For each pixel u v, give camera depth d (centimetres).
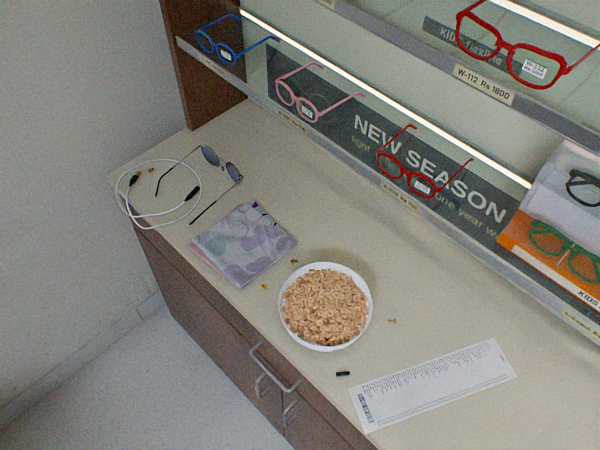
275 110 89.2
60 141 109.9
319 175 113.1
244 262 97.7
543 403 83.2
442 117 85.2
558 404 83.2
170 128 132.1
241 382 144.1
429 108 86.2
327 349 84.5
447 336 90.1
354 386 84.3
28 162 107.2
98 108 112.1
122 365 167.1
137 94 117.7
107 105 113.4
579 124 49.6
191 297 125.3
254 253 99.0
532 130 74.0
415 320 91.9
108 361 167.9
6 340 134.0
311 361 86.9
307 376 86.1
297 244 101.6
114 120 117.3
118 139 121.5
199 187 109.3
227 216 104.7
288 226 104.3
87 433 154.1
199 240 100.1
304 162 115.4
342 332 86.3
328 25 92.4
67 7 93.9
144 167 113.6
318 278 92.1
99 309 155.8
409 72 84.8
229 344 124.6
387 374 85.7
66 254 131.5
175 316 163.2
